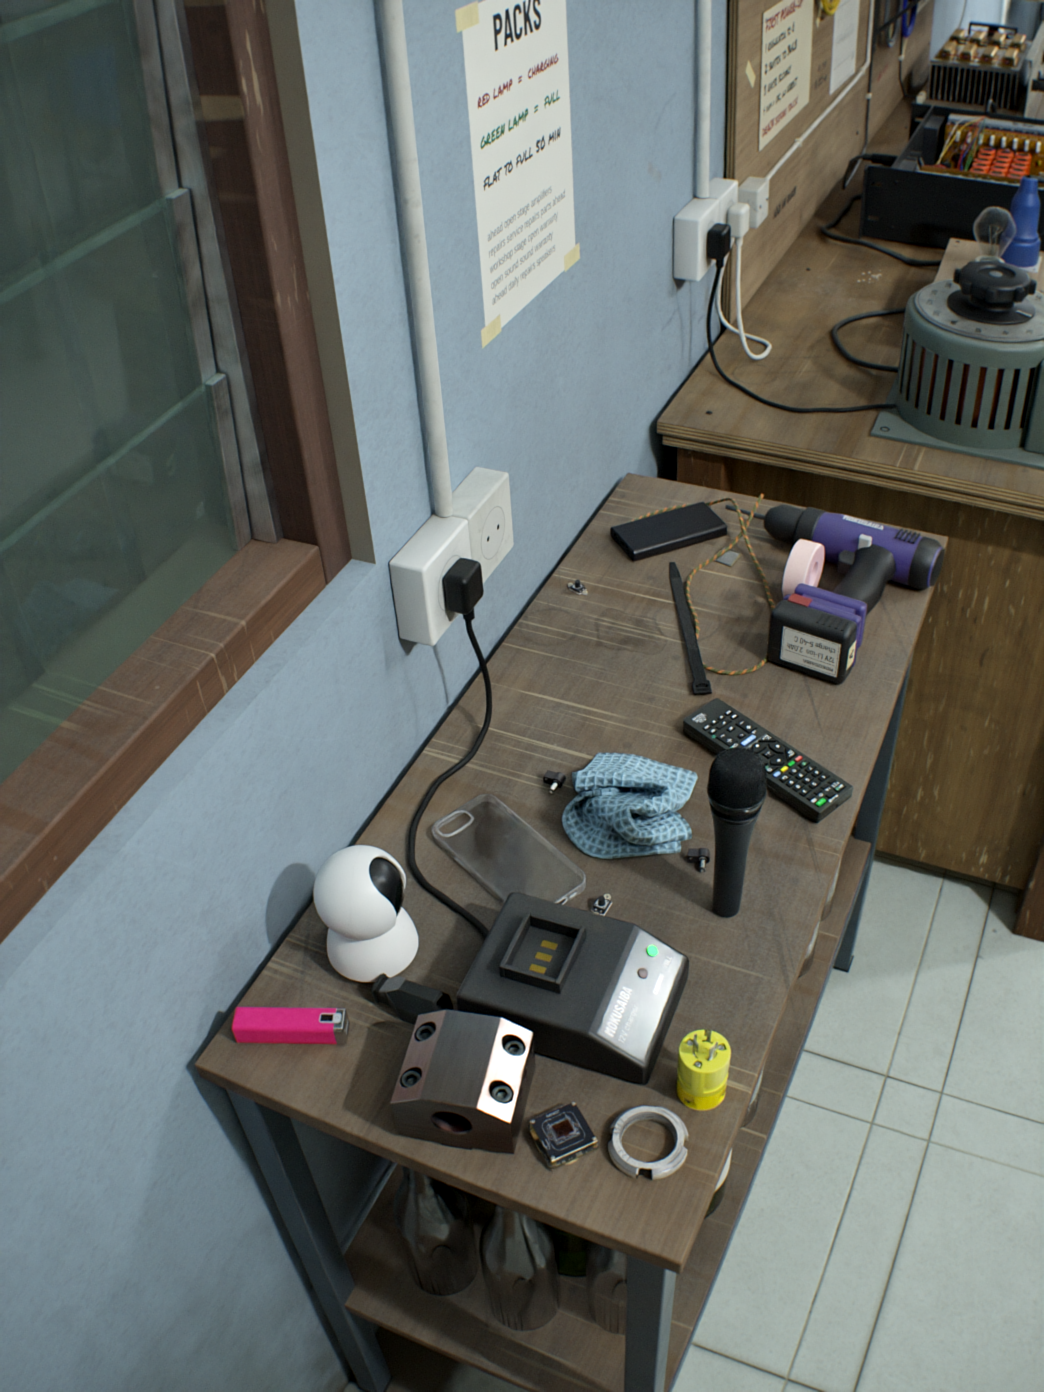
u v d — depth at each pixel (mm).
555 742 1255
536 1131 917
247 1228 1178
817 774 1169
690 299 1747
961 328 1515
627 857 1134
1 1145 807
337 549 1082
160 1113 987
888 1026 1909
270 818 1043
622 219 1436
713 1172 895
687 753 1231
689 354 1804
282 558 1043
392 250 995
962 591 1719
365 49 883
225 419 975
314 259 925
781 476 1735
